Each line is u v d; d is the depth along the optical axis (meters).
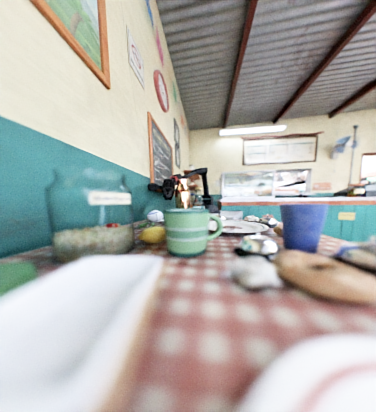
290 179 5.960
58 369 0.064
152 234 0.296
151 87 0.936
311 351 0.073
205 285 0.155
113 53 0.554
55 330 0.084
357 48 1.433
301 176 5.266
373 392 0.059
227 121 2.626
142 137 0.801
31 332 0.083
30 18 0.293
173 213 0.221
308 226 0.233
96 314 0.093
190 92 1.902
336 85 1.897
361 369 0.066
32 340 0.076
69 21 0.372
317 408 0.054
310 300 0.130
